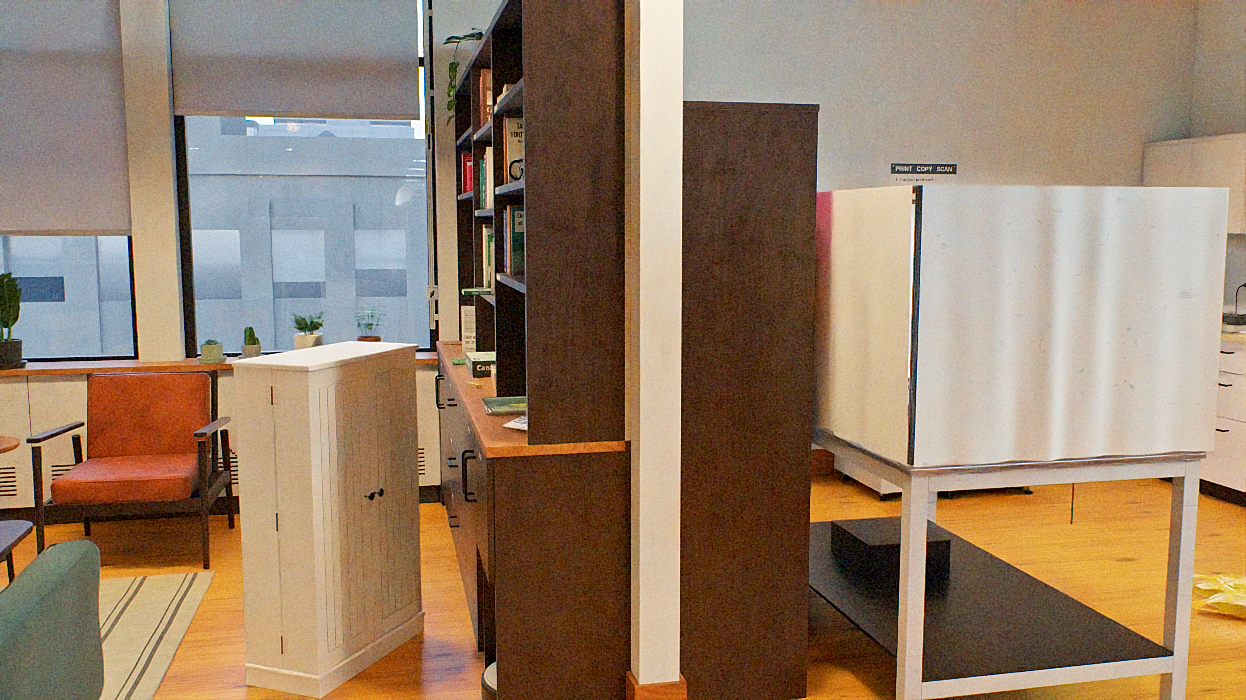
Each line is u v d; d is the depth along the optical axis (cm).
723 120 306.7
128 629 389.0
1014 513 546.3
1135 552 481.6
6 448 460.9
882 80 610.9
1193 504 305.8
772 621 328.3
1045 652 310.1
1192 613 406.3
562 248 298.6
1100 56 640.3
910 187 274.6
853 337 312.1
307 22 543.9
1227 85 630.4
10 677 221.0
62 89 522.3
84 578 277.7
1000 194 277.7
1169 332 294.7
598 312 303.0
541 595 308.8
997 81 627.1
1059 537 504.6
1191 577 308.6
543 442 303.8
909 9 609.6
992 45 623.7
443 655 366.8
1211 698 333.6
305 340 540.4
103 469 460.3
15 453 516.8
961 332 280.1
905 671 290.9
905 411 282.2
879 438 296.7
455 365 472.6
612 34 294.9
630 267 303.6
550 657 311.6
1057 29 631.9
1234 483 555.5
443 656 366.0
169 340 540.7
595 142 297.3
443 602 418.1
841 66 604.4
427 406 558.9
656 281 295.3
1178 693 312.3
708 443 316.9
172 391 497.5
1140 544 493.6
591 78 295.0
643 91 288.4
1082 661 303.7
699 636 323.4
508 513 303.8
